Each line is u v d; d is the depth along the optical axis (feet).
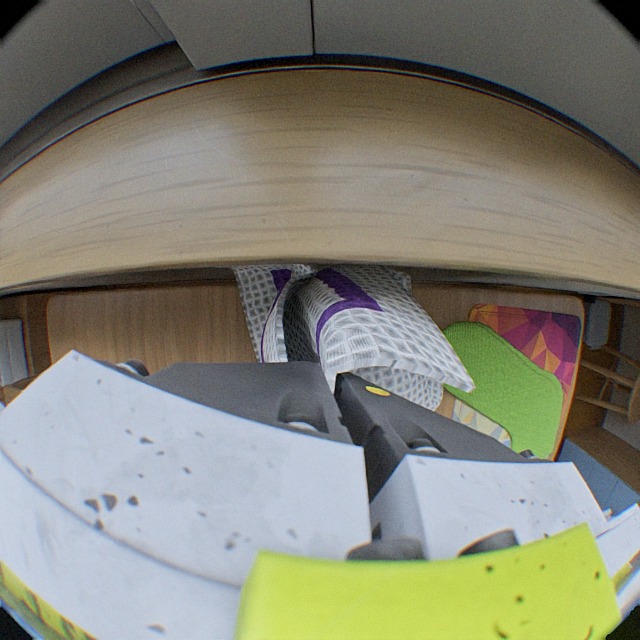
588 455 2.654
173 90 0.292
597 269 0.304
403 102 0.287
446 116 0.287
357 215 0.309
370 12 0.176
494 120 0.284
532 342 0.971
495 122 0.284
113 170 0.304
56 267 0.323
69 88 0.255
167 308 0.993
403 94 0.285
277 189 0.307
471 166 0.296
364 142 0.297
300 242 0.315
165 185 0.307
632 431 2.387
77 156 0.299
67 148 0.296
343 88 0.287
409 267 1.054
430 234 0.310
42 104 0.246
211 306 0.988
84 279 1.195
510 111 0.279
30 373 1.920
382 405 0.213
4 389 1.315
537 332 0.965
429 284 3.220
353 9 0.173
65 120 0.284
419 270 1.231
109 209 0.312
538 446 1.013
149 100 0.288
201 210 0.312
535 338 0.968
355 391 0.238
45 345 2.124
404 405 0.230
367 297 0.470
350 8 0.172
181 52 0.275
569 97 0.206
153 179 0.306
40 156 0.296
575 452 2.982
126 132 0.296
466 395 0.984
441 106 0.285
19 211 0.310
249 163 0.303
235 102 0.291
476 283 3.008
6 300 1.829
